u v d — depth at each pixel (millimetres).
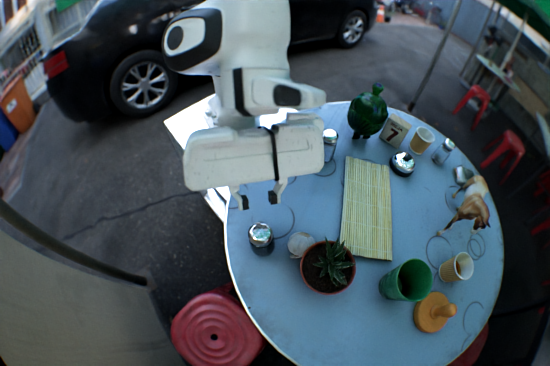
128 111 1409
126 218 1083
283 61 228
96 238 962
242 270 359
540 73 1535
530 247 1114
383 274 371
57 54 659
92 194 1129
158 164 1340
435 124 1889
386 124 543
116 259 924
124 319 512
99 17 745
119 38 957
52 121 1560
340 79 2140
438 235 420
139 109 1484
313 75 2135
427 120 1911
